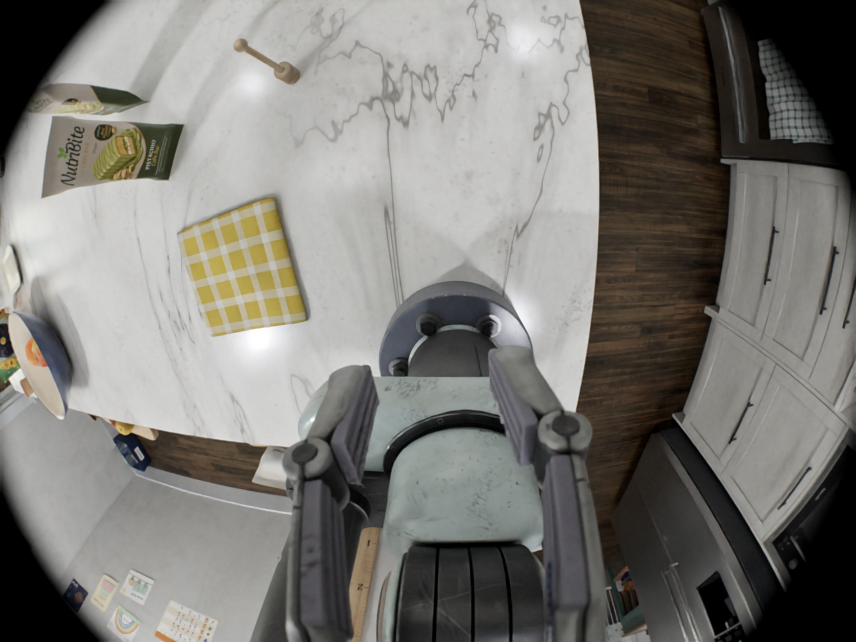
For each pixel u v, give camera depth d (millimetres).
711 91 808
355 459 71
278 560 161
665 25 717
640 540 1386
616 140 994
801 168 504
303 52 249
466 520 147
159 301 382
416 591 104
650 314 1282
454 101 269
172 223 333
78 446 1503
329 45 246
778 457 686
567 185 295
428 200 314
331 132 288
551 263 332
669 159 989
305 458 62
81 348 446
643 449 1642
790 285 678
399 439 200
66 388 424
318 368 407
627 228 1136
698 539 897
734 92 655
